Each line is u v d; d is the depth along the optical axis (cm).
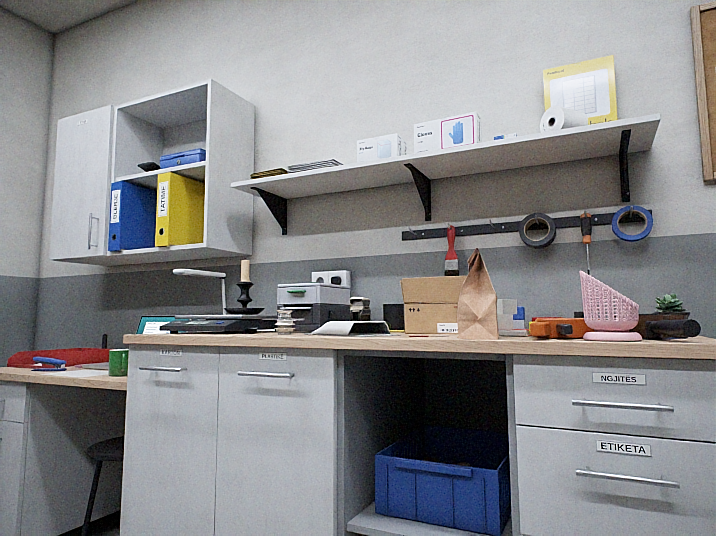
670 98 155.2
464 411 172.2
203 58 248.8
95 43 289.5
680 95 154.0
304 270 209.7
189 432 141.9
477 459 154.1
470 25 187.1
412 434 152.3
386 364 148.8
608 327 98.0
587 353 96.3
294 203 215.4
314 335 138.5
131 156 235.8
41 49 301.0
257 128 228.8
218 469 136.0
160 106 227.7
